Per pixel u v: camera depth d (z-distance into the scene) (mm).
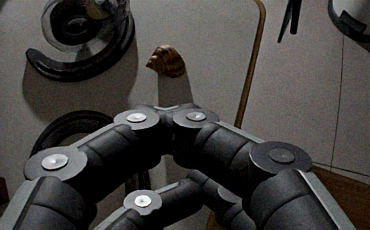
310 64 1092
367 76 1045
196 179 128
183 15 312
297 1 550
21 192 56
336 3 1129
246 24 299
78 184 64
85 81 295
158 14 317
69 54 311
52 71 301
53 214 51
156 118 95
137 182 241
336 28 1144
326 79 1060
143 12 321
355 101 1013
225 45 291
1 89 307
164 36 304
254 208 65
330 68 1076
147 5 324
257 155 73
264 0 1237
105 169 74
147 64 270
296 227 50
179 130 92
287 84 1071
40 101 293
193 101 272
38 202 52
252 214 67
